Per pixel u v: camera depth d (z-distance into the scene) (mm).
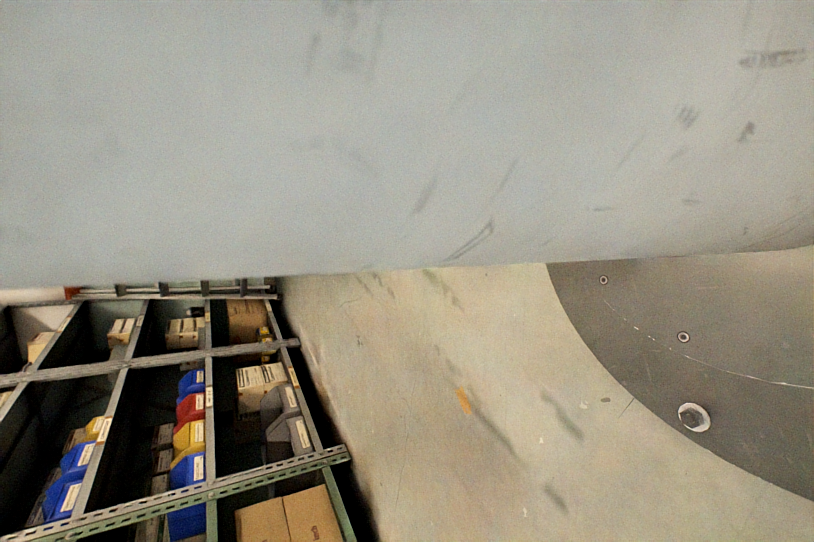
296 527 1193
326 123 52
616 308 320
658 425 429
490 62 55
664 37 66
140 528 1399
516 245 102
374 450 1225
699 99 79
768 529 346
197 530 1355
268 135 50
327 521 1223
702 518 393
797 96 93
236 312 2552
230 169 52
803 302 219
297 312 2244
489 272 677
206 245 65
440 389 844
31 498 1605
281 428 1618
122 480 1711
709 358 262
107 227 54
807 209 145
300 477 1493
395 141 58
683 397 362
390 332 1070
